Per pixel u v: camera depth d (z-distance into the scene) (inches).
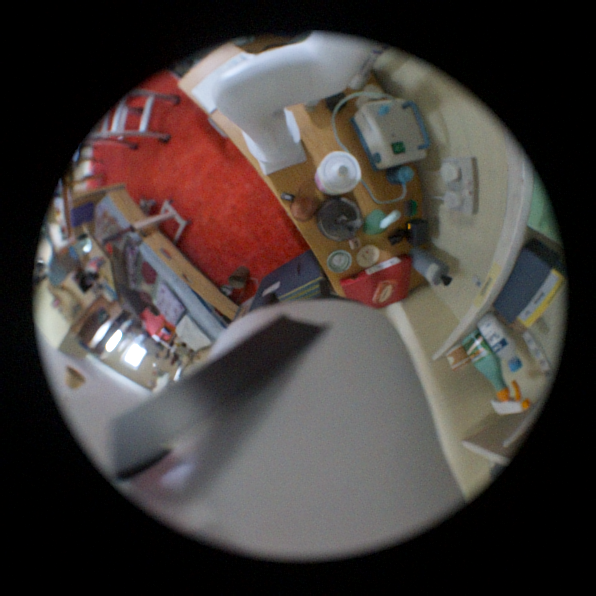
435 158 5.04
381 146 5.77
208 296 43.15
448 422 5.73
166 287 31.84
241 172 29.62
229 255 51.85
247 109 1.98
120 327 74.10
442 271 10.77
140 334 111.52
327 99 3.85
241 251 50.80
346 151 8.29
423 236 12.08
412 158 5.62
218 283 62.86
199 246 47.59
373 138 5.64
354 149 8.11
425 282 20.33
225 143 21.45
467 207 4.84
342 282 19.45
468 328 5.21
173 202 31.85
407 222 12.58
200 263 53.82
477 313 3.89
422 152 4.78
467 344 6.22
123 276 23.99
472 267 7.69
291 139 6.41
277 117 3.25
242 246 49.24
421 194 9.94
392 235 14.26
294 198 12.44
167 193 28.47
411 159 5.75
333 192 9.54
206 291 43.03
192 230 41.98
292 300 37.02
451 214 7.78
